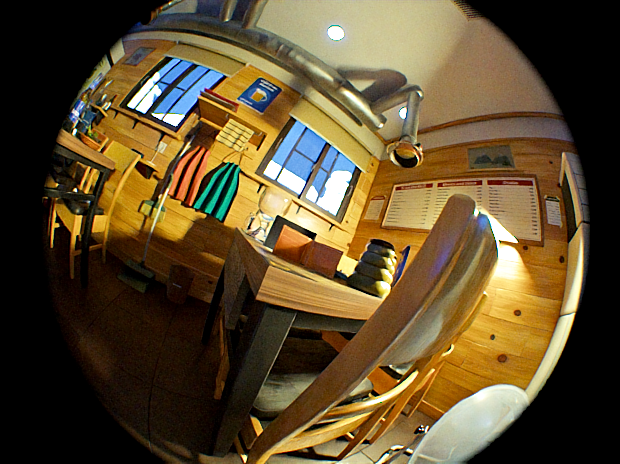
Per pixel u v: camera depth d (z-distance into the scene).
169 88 0.784
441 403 0.458
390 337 0.109
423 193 1.328
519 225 0.528
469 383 0.411
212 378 0.489
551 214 0.275
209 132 1.073
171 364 0.407
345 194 1.853
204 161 1.054
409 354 0.131
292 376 0.342
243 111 1.197
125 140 0.658
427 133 1.503
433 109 1.197
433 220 1.160
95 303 0.258
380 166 2.020
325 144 1.719
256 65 1.146
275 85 1.289
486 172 0.831
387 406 0.294
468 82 0.641
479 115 0.863
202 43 0.740
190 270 1.058
